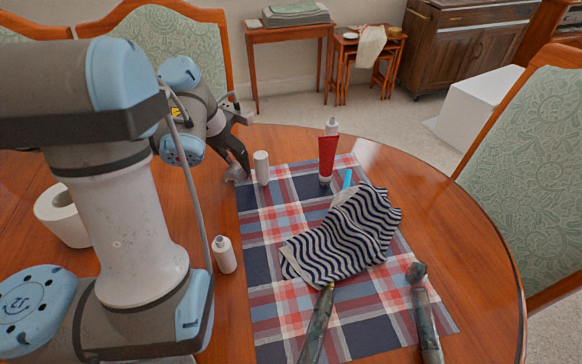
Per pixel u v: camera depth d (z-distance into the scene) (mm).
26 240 604
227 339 458
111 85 188
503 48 2139
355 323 469
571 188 581
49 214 528
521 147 673
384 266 539
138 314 269
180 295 293
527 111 666
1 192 706
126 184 234
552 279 624
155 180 721
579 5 2066
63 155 205
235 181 710
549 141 621
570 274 597
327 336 457
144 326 277
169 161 418
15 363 283
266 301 499
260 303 496
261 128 868
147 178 254
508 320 467
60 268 321
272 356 439
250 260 555
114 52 192
